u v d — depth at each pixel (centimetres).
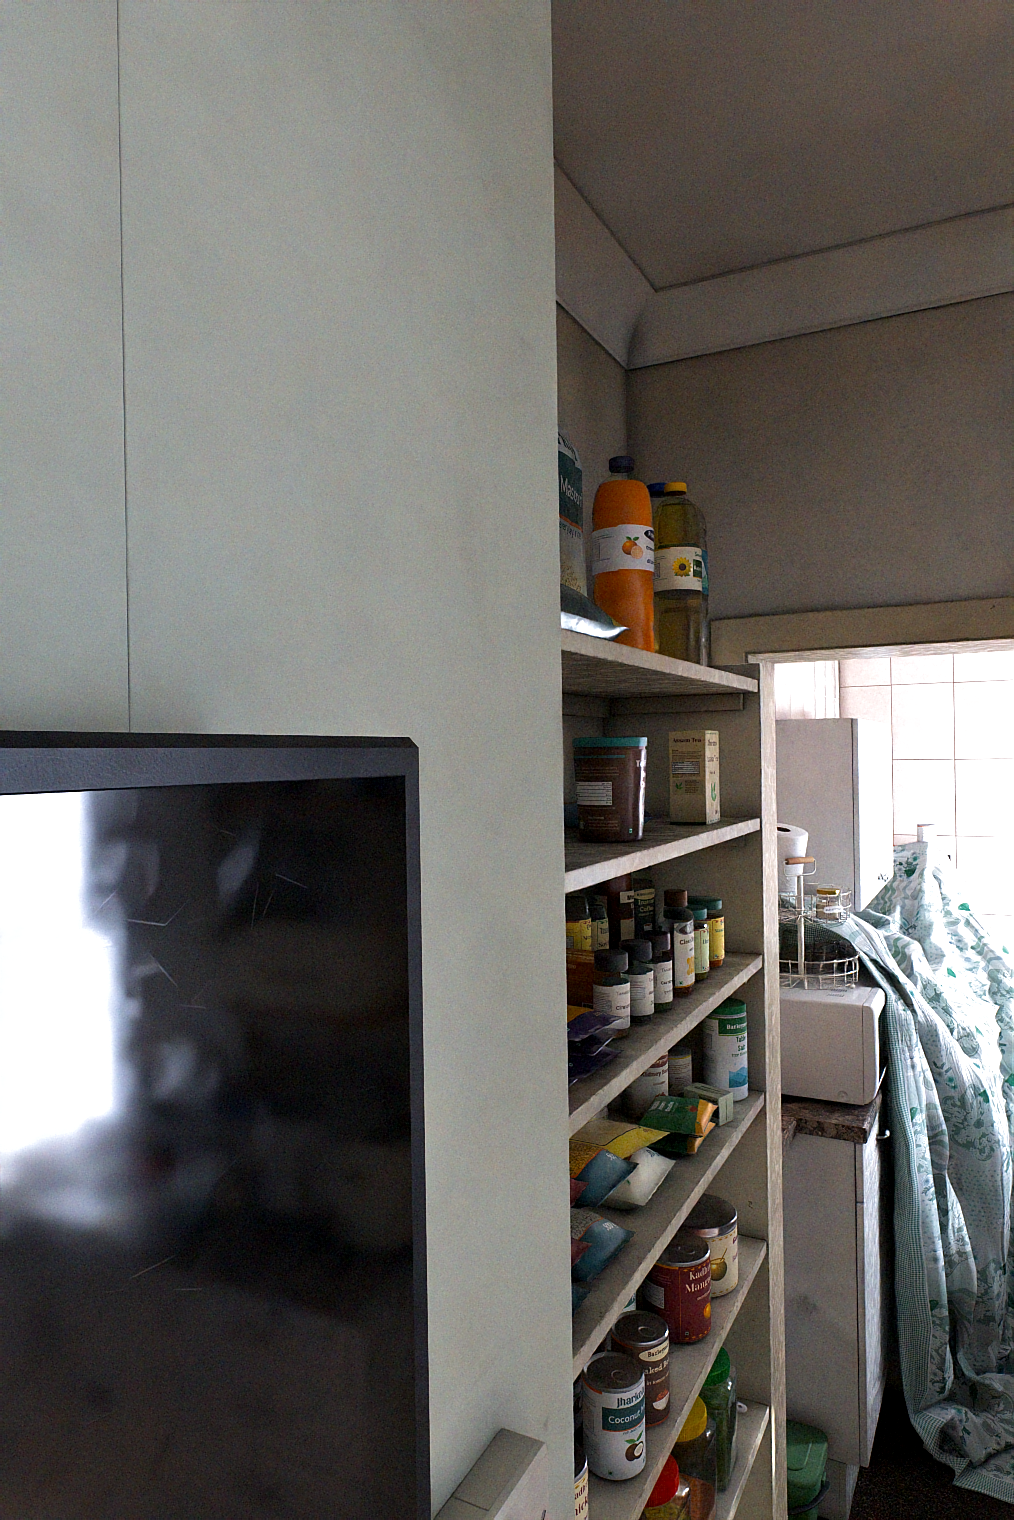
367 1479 39.9
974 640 168.0
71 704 38.6
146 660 42.0
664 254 170.3
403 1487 42.2
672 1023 127.3
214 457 45.7
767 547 184.1
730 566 187.3
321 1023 37.6
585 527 176.9
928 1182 255.4
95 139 40.0
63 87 38.6
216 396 45.9
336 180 54.4
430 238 63.3
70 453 38.7
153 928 30.3
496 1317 69.4
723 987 146.7
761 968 169.7
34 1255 26.5
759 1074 170.0
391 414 59.0
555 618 80.1
